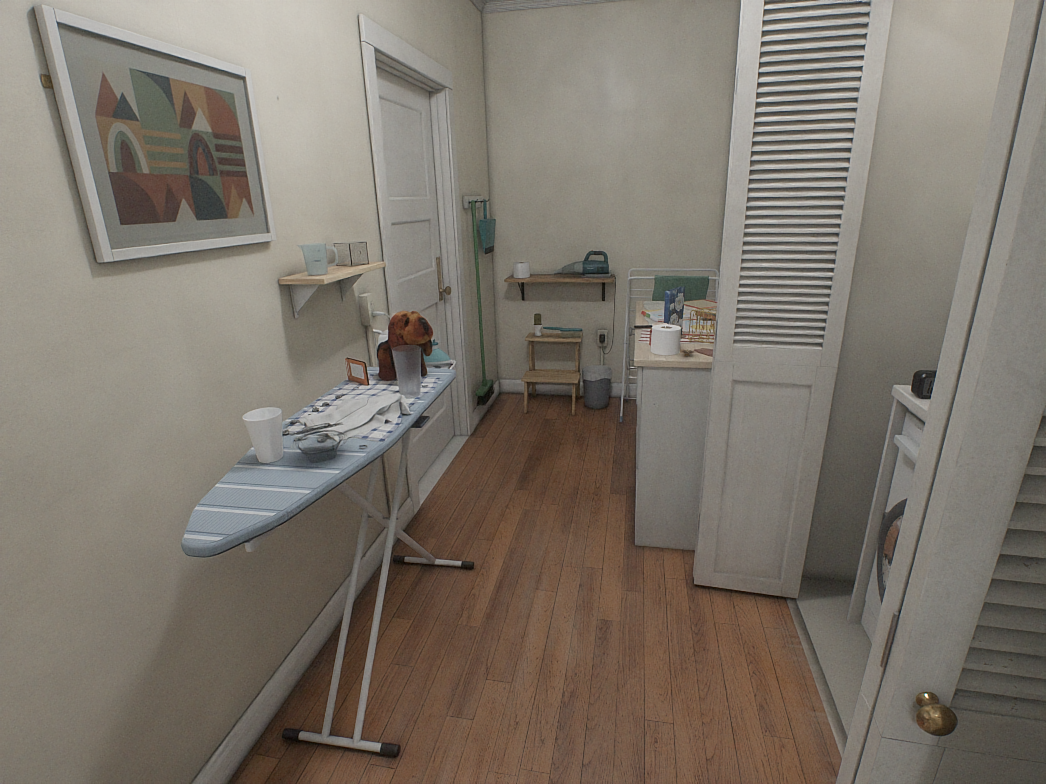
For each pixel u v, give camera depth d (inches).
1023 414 16.84
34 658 38.09
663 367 83.84
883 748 22.12
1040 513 18.01
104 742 43.62
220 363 55.29
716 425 75.16
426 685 68.62
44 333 38.17
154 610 48.27
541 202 151.10
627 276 153.30
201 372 52.84
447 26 114.99
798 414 71.89
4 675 36.13
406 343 71.26
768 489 76.20
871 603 72.01
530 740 61.17
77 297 40.43
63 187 38.98
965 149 63.24
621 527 100.42
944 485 18.48
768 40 59.49
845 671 68.52
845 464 78.43
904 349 71.83
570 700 66.00
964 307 17.76
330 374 75.87
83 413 41.26
